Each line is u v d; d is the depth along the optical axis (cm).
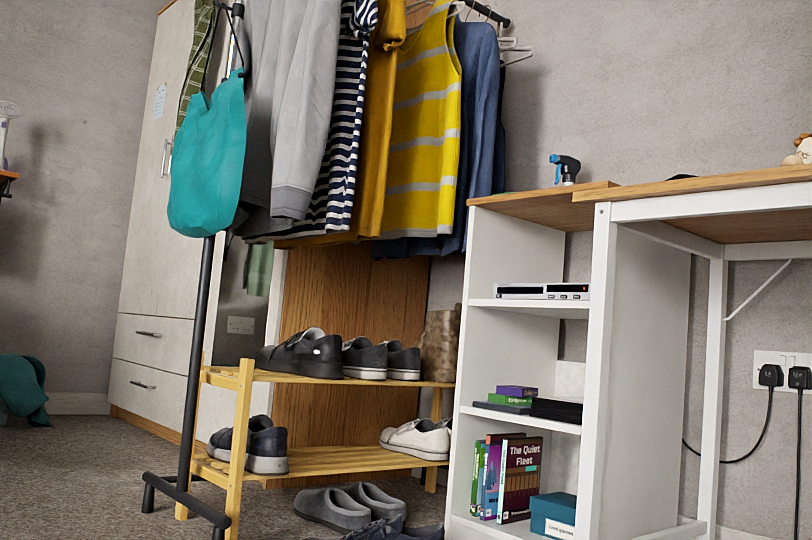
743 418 147.4
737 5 160.4
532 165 203.1
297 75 138.8
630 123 179.2
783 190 95.0
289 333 192.1
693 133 165.2
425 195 173.9
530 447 154.6
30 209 275.9
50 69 281.6
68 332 285.1
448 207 164.2
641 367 140.6
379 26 156.4
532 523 143.5
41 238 278.6
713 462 142.2
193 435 142.0
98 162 294.7
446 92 172.0
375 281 213.3
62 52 284.8
